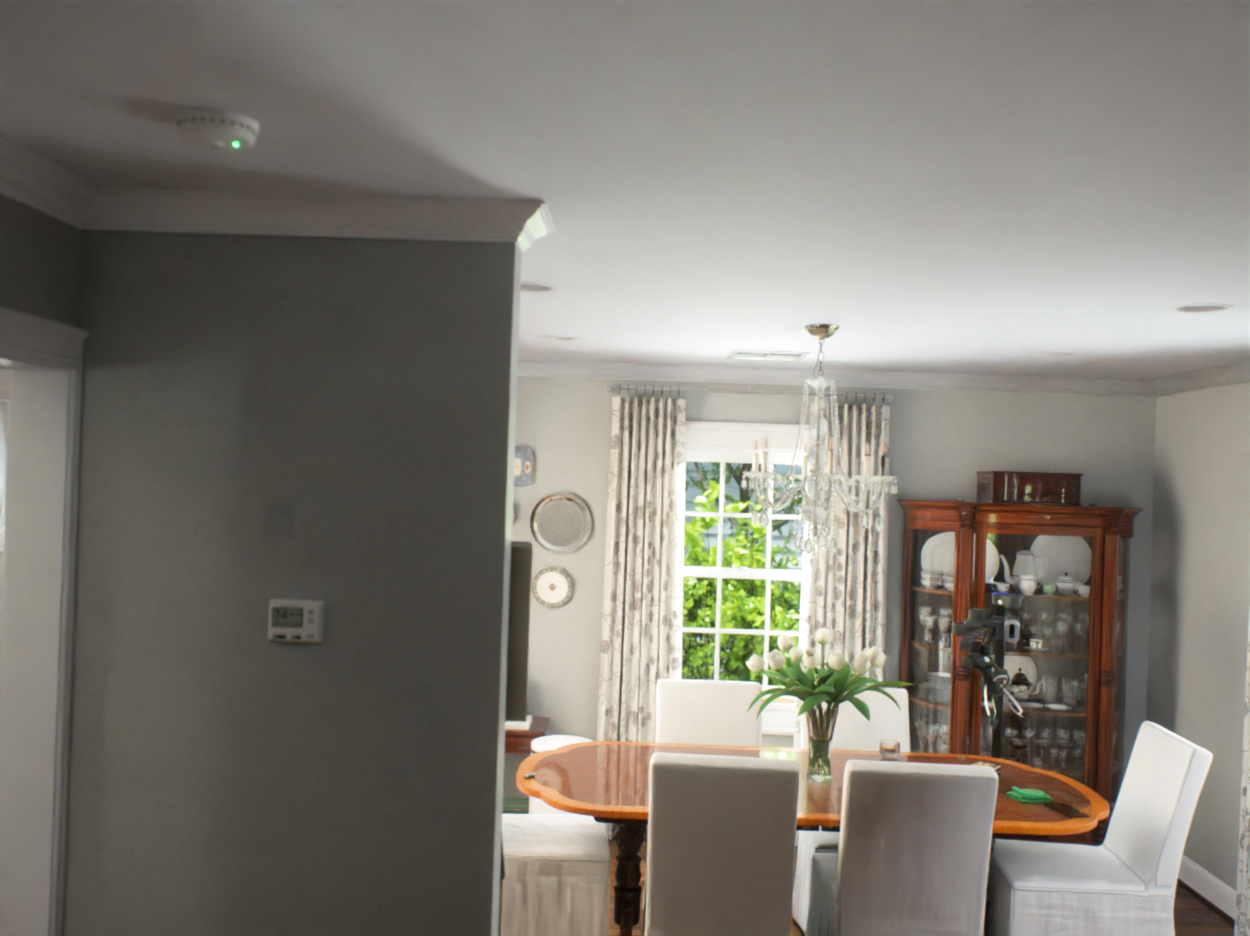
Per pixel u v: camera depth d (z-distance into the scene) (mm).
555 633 5883
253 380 2556
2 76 1794
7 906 2529
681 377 5865
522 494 5890
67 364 2501
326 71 1722
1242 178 2124
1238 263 2881
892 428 5860
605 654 5727
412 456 2549
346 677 2549
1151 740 4220
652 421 5747
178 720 2555
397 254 2552
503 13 1484
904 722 4842
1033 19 1446
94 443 2561
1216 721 5125
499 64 1668
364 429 2551
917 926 3596
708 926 3606
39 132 2092
